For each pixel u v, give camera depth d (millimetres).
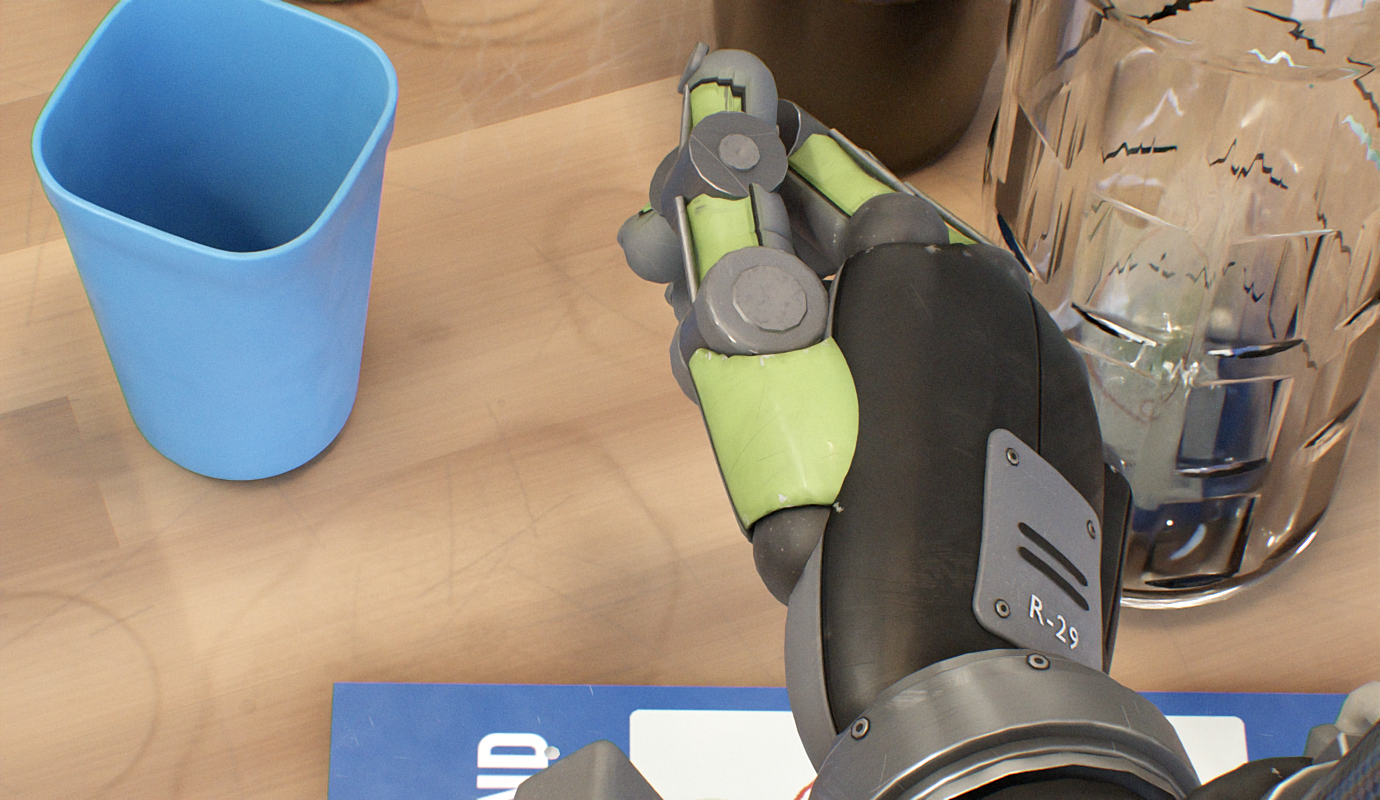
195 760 820
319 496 858
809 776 817
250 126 837
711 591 848
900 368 659
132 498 856
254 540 851
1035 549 655
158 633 837
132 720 825
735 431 661
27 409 868
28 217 898
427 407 872
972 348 667
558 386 877
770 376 660
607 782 556
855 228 684
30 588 842
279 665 834
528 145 915
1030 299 691
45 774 817
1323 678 842
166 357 814
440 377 877
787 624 650
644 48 933
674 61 931
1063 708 613
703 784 815
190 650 835
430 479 862
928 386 658
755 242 679
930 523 644
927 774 610
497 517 857
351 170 782
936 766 610
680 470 866
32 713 825
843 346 666
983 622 640
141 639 836
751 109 693
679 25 937
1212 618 849
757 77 697
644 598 847
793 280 673
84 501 855
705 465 867
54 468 860
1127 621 848
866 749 618
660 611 845
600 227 902
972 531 647
